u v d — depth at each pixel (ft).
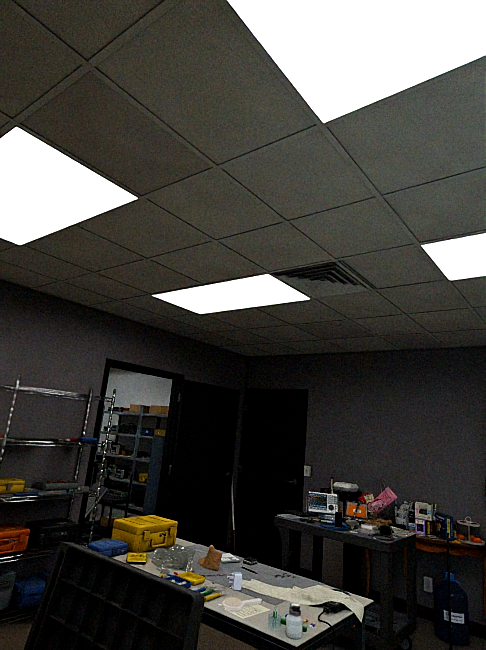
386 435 15.732
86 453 13.615
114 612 6.721
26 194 7.253
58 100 5.092
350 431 16.581
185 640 5.651
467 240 7.448
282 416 18.546
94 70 4.590
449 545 12.561
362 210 6.836
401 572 14.410
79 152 6.024
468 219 6.845
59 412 13.033
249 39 4.065
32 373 12.500
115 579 6.930
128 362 15.109
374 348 16.404
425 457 14.780
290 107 4.857
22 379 12.271
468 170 5.668
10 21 4.159
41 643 7.232
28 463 12.229
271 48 4.124
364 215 6.979
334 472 16.580
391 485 15.225
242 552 18.154
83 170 6.397
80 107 5.166
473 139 5.113
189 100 4.891
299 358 18.748
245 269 9.695
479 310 11.063
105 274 10.883
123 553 8.553
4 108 5.321
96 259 9.930
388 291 10.281
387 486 15.298
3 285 12.077
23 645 10.020
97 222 8.075
